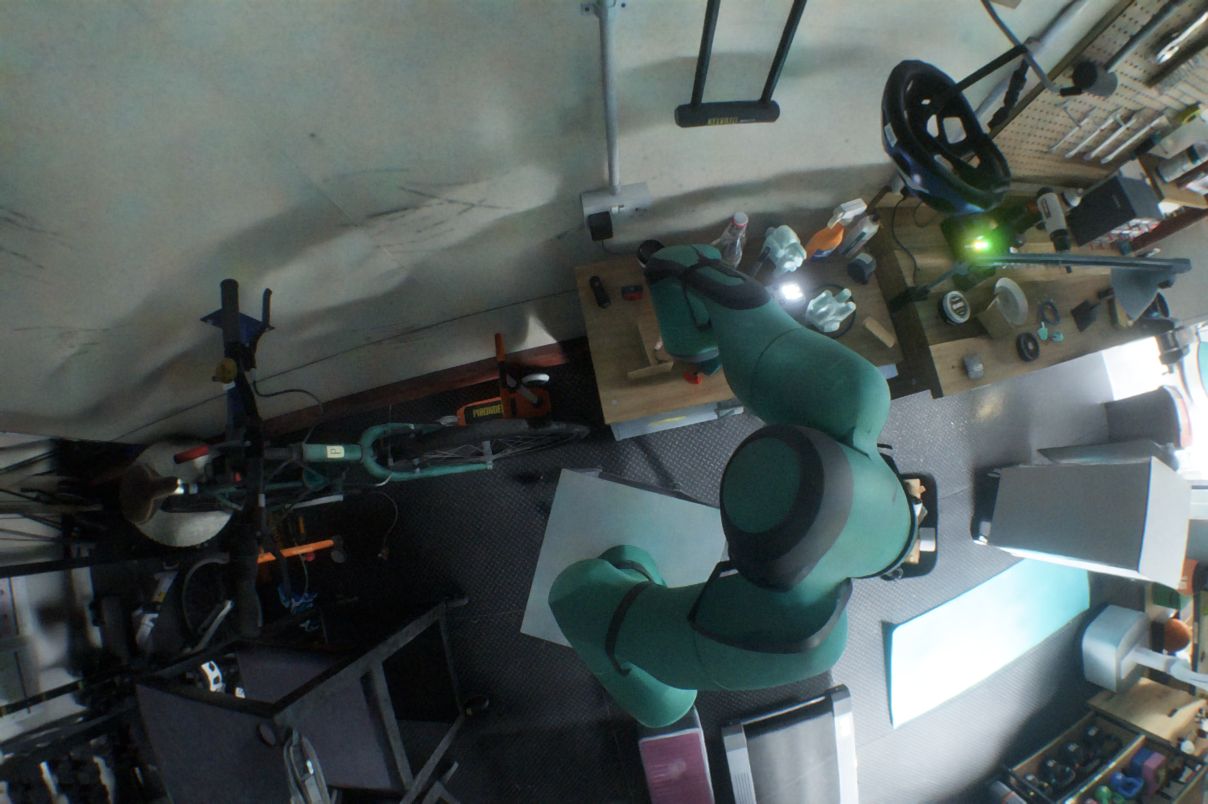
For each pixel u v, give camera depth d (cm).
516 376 174.5
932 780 142.4
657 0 35.8
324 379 129.9
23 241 25.8
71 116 18.8
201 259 52.6
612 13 35.3
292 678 92.6
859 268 85.8
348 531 163.6
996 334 81.7
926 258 86.5
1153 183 56.4
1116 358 176.3
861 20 38.5
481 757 149.1
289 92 33.5
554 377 174.3
